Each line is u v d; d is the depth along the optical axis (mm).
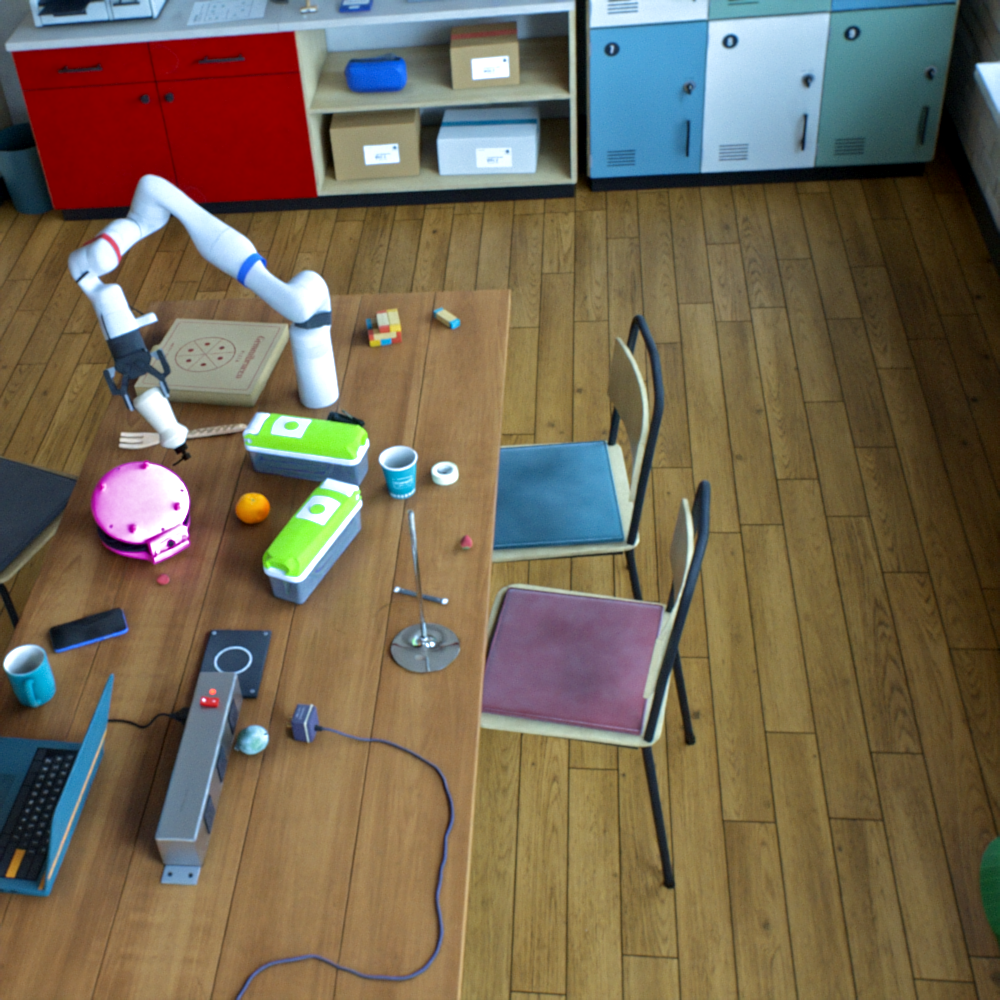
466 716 2601
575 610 3147
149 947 2321
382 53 5628
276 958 2274
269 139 5414
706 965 2967
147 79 5331
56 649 2869
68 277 5521
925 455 4070
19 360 5118
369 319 3587
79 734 2698
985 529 3815
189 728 2567
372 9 5076
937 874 3054
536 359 4686
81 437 4702
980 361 4361
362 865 2386
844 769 3292
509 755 3456
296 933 2304
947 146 5334
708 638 3655
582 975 2988
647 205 5337
